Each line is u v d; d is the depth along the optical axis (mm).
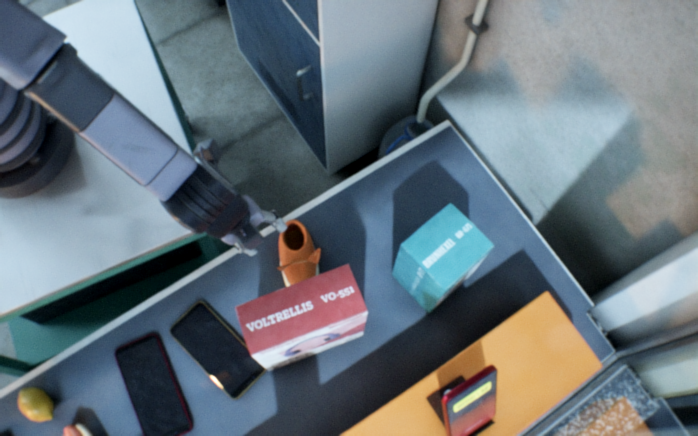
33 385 890
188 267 1317
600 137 954
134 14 1115
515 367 809
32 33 446
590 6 808
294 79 1345
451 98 1356
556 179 1147
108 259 937
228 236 671
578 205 1125
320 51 1079
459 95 1314
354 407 892
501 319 944
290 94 1456
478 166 1040
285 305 756
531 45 984
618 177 967
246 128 1693
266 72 1553
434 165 1039
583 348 819
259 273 966
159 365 900
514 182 1308
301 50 1174
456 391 650
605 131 934
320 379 907
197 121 1700
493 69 1133
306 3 998
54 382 894
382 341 929
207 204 560
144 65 1071
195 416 882
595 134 962
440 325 939
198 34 1812
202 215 562
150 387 887
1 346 1455
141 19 1219
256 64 1610
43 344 1246
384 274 968
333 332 801
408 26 1164
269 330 744
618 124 896
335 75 1162
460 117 1368
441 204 1013
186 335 918
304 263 923
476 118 1303
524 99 1095
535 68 1011
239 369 900
